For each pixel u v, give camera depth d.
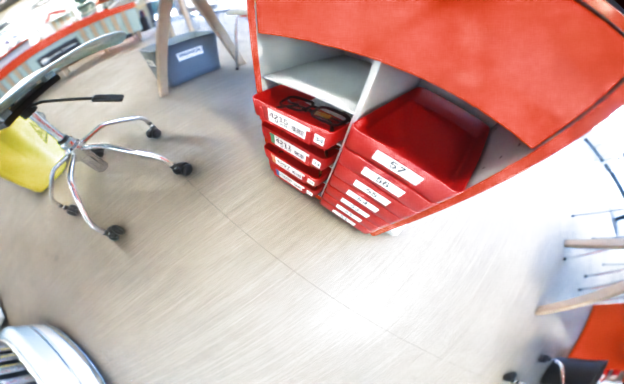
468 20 0.065
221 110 0.759
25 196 0.500
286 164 0.451
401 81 0.237
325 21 0.135
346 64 0.320
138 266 0.458
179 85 0.871
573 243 0.479
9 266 0.313
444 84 0.131
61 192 0.537
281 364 0.361
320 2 0.113
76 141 0.342
